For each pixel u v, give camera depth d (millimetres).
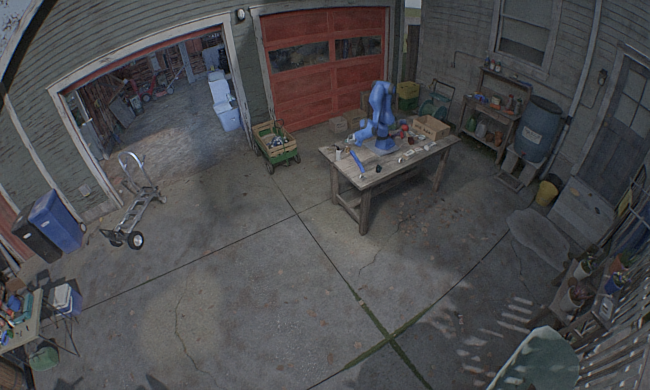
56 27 1412
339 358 1764
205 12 2492
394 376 1604
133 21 2042
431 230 2656
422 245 2522
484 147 3831
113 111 5376
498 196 2945
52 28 1375
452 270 2257
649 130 1223
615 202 1997
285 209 3061
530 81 2742
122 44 2130
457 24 3371
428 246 2504
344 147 2542
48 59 1554
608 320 884
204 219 3015
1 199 1732
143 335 1855
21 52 1202
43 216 2033
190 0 2286
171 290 2261
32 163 1995
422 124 2612
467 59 3573
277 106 4020
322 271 2398
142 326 1926
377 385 1567
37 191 2207
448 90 4259
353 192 3205
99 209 3064
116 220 3087
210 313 2087
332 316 2047
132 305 2091
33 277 2164
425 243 2528
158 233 2867
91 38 1824
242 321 2035
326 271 2395
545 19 2091
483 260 2284
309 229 2805
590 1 1264
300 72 3855
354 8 3556
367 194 2269
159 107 6778
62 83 1844
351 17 3654
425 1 3621
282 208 3074
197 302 2170
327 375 1663
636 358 419
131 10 1946
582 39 1685
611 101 1675
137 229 2933
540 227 2466
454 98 4202
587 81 1898
